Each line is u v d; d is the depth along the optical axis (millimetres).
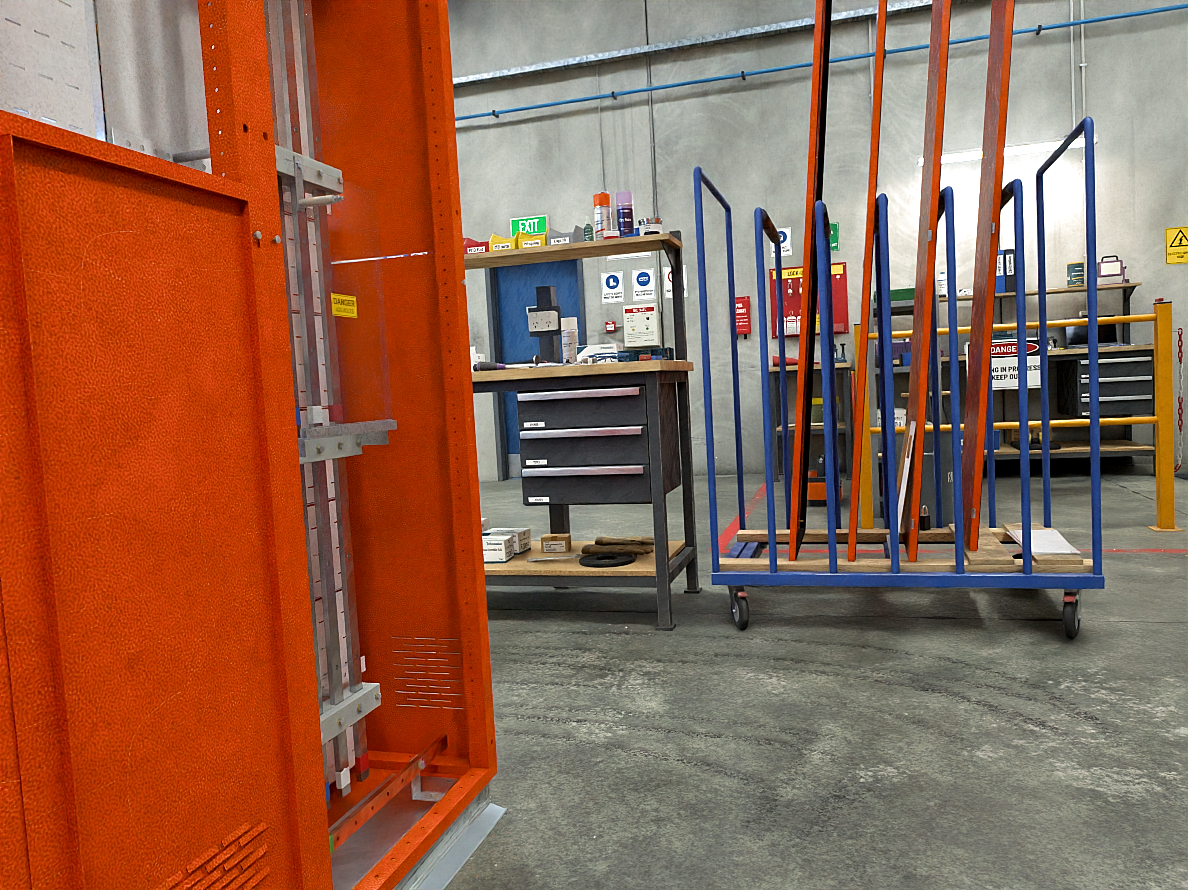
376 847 1461
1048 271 6772
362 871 1389
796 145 7223
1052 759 1835
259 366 1076
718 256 7473
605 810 1724
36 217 800
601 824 1670
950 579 2684
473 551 1681
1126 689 2198
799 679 2404
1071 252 6717
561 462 3018
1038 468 6844
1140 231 6576
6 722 757
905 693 2255
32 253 794
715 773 1859
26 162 792
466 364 1674
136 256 909
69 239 832
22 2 1030
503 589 3702
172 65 1338
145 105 1284
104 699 852
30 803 773
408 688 1790
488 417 8188
